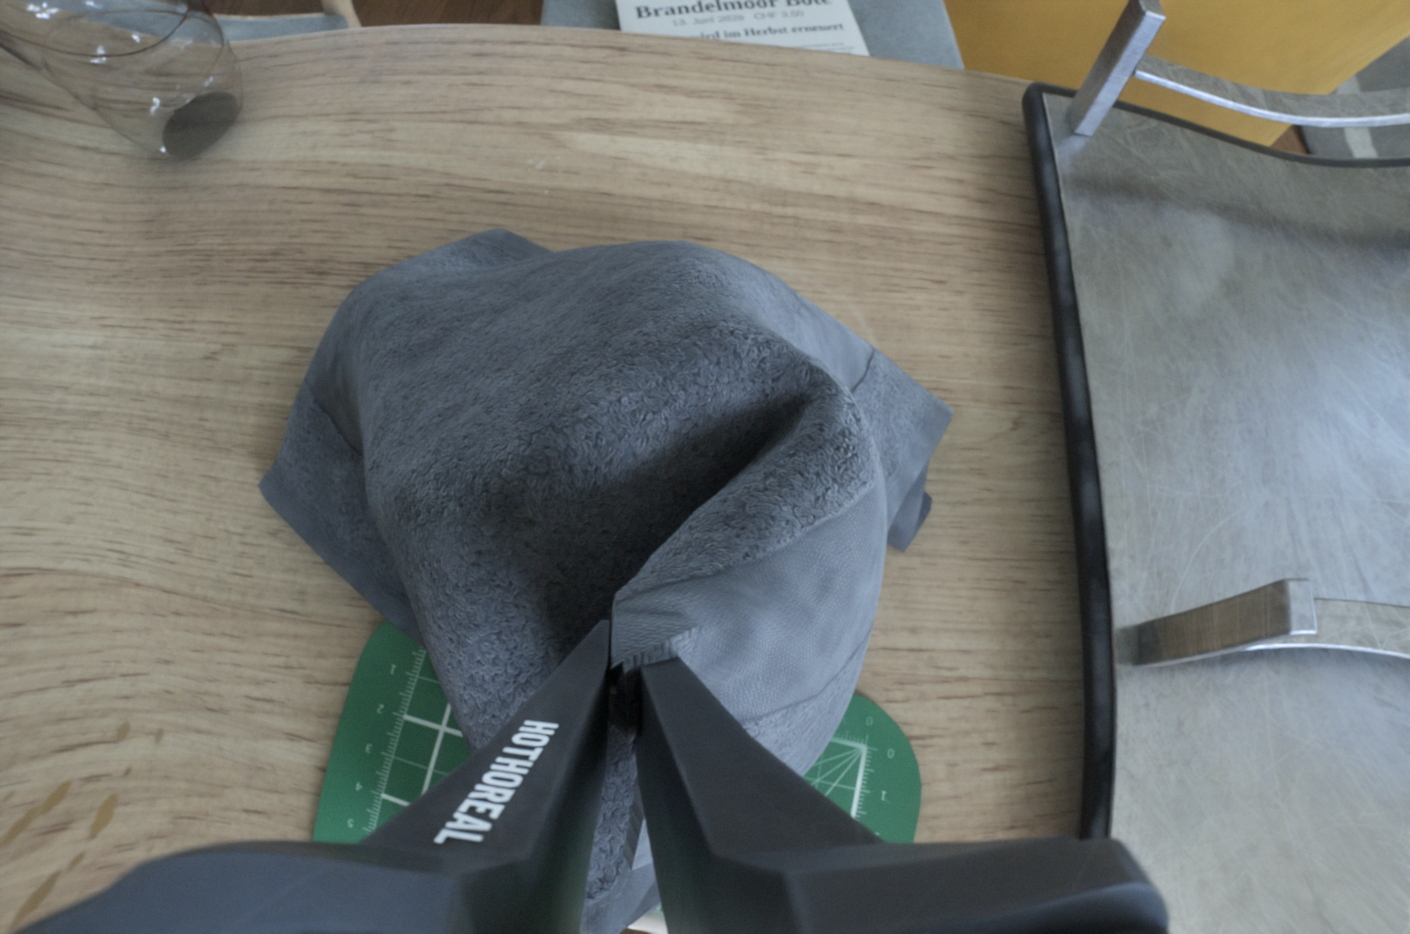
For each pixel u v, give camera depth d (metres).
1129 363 0.253
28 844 0.202
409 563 0.148
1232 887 0.192
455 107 0.307
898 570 0.249
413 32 0.323
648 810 0.100
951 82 0.329
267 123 0.301
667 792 0.086
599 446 0.137
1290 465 0.244
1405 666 0.220
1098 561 0.230
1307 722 0.211
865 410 0.221
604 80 0.317
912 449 0.232
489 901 0.051
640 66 0.321
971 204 0.305
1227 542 0.232
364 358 0.199
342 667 0.227
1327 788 0.204
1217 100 0.253
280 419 0.254
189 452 0.247
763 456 0.143
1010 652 0.241
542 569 0.142
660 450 0.142
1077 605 0.248
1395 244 0.287
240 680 0.221
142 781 0.207
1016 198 0.308
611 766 0.149
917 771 0.224
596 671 0.101
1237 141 0.304
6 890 0.199
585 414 0.137
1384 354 0.265
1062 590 0.250
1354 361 0.263
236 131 0.300
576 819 0.086
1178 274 0.269
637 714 0.105
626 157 0.303
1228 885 0.192
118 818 0.203
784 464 0.134
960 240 0.298
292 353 0.263
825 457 0.133
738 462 0.154
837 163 0.308
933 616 0.244
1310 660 0.218
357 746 0.216
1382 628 0.181
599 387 0.140
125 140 0.296
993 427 0.270
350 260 0.278
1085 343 0.255
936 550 0.252
